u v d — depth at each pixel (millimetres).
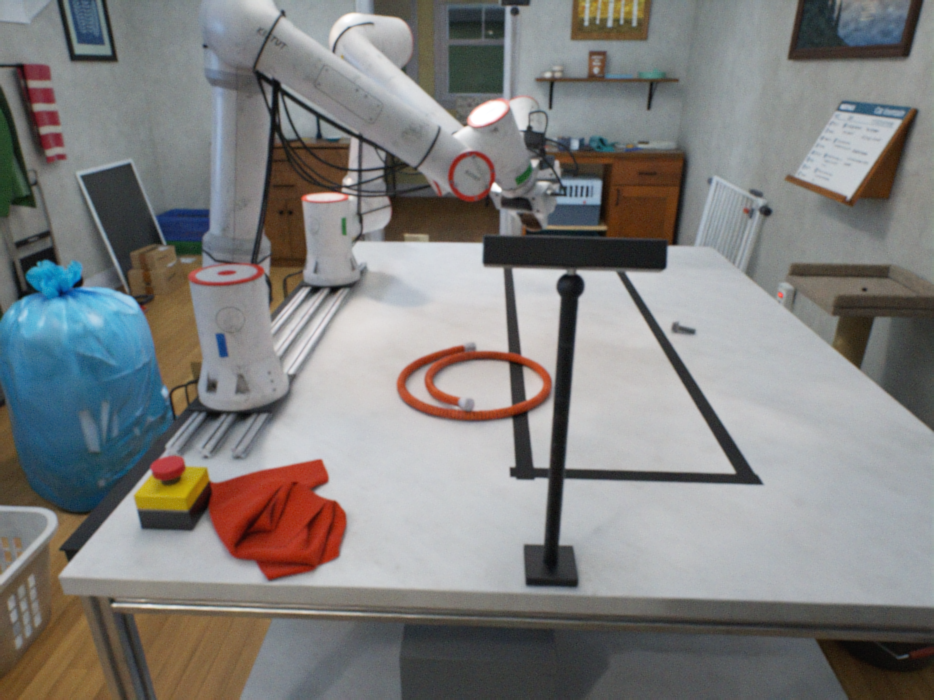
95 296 2029
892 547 805
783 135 2795
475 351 1313
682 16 4140
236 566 771
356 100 960
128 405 2093
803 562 780
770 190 2915
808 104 2576
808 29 2566
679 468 962
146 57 4400
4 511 1650
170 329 3514
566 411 673
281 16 912
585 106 4388
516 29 1871
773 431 1061
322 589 745
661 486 921
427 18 6443
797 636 756
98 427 2015
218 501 880
